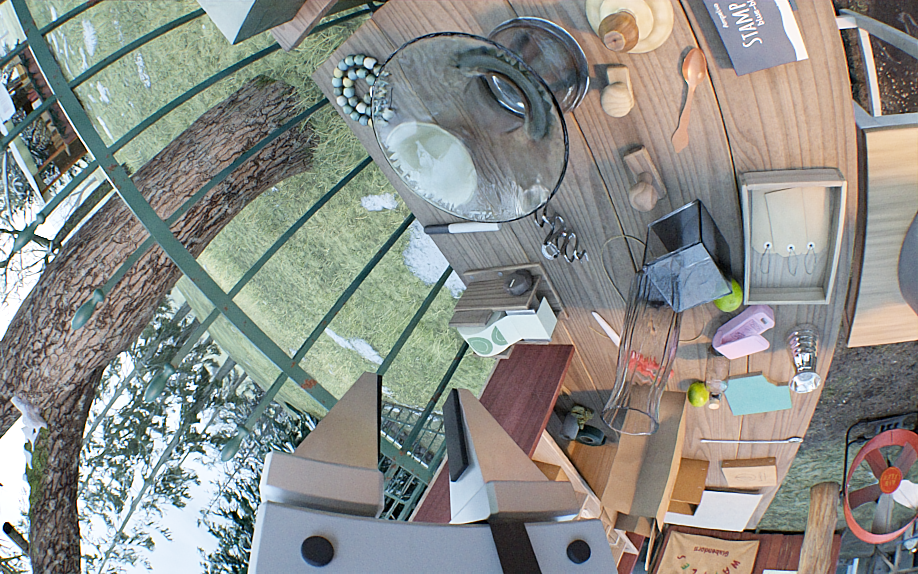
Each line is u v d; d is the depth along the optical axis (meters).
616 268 0.476
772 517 2.444
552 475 0.632
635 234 0.422
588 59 0.298
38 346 0.847
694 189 0.336
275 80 1.615
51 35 2.298
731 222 0.333
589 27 0.272
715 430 0.610
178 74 1.888
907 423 0.862
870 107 0.421
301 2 0.304
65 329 0.934
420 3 0.325
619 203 0.404
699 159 0.309
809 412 0.427
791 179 0.240
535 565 0.061
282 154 1.699
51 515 0.767
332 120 1.548
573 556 0.066
